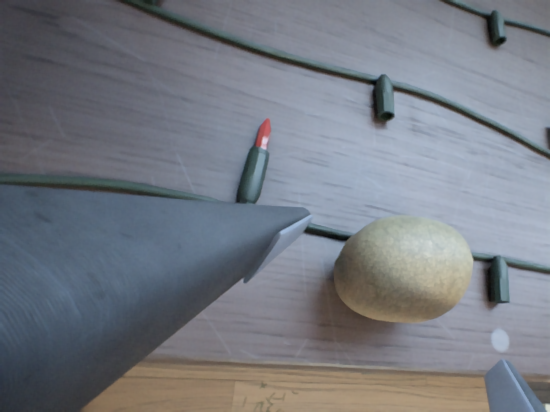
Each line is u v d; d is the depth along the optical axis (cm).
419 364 17.1
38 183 13.1
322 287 16.3
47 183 13.2
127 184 14.1
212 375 80.9
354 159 18.8
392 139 20.1
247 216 7.8
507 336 19.4
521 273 21.0
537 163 24.1
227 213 7.2
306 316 15.7
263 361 14.6
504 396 11.1
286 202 16.7
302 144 17.9
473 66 24.4
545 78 27.1
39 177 13.1
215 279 6.1
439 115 21.9
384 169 19.3
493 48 25.7
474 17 25.9
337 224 17.4
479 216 21.0
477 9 25.7
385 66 21.4
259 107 17.5
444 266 13.3
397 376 97.1
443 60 23.4
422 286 13.1
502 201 22.0
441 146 21.3
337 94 19.5
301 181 17.3
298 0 20.2
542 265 21.3
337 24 20.8
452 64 23.6
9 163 13.1
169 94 16.1
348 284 14.0
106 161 14.4
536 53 27.6
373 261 12.9
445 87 22.8
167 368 78.1
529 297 20.7
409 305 13.6
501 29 25.2
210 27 17.3
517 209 22.3
